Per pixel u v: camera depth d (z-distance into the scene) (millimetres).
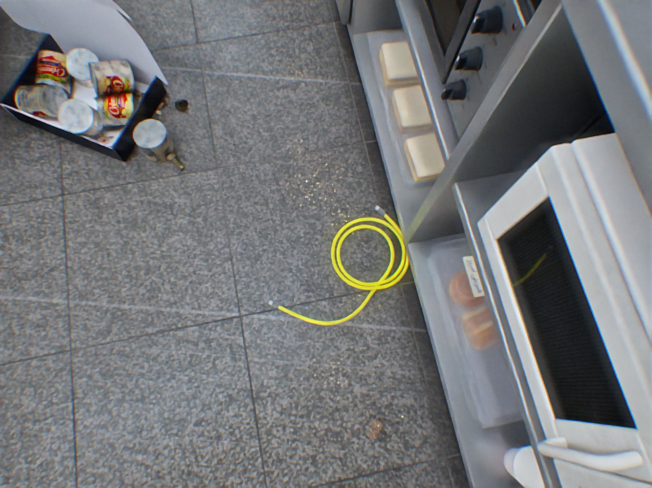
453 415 988
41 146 1295
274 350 1145
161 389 1117
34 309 1168
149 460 1073
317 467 1072
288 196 1260
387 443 1087
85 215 1239
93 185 1263
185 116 1326
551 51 482
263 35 1406
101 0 1024
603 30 338
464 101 723
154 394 1113
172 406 1106
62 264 1201
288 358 1139
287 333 1156
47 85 1243
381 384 1124
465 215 758
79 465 1069
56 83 1269
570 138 649
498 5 579
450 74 755
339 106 1340
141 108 1258
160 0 1439
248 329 1158
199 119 1324
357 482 1064
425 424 1100
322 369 1133
